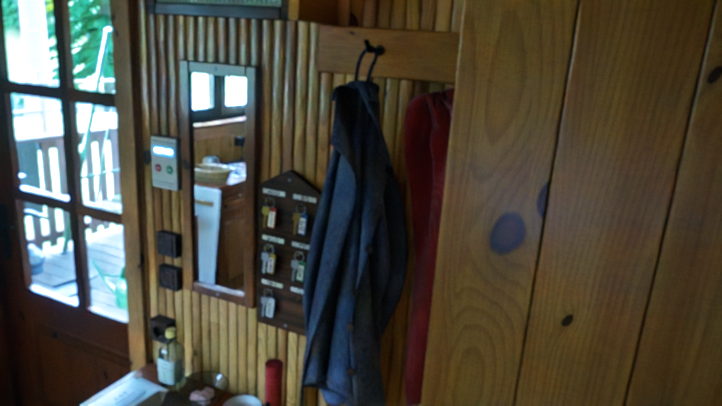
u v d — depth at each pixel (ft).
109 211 6.139
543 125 1.648
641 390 1.704
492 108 1.699
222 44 4.302
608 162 1.596
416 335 3.689
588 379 1.765
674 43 1.462
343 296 3.721
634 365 1.703
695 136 1.490
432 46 3.556
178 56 4.506
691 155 1.504
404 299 4.145
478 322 1.879
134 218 5.052
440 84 3.665
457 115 1.749
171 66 4.558
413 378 3.753
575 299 1.725
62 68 5.933
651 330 1.651
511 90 1.663
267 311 4.577
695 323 1.596
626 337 1.687
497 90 1.680
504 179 1.733
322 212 3.667
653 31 1.476
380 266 3.785
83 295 6.666
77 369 7.044
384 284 3.823
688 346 1.618
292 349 4.706
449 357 1.956
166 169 4.716
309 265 3.770
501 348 1.866
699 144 1.491
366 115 3.592
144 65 4.676
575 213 1.667
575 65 1.574
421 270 3.643
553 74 1.604
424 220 3.636
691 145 1.499
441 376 1.987
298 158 4.250
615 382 1.732
